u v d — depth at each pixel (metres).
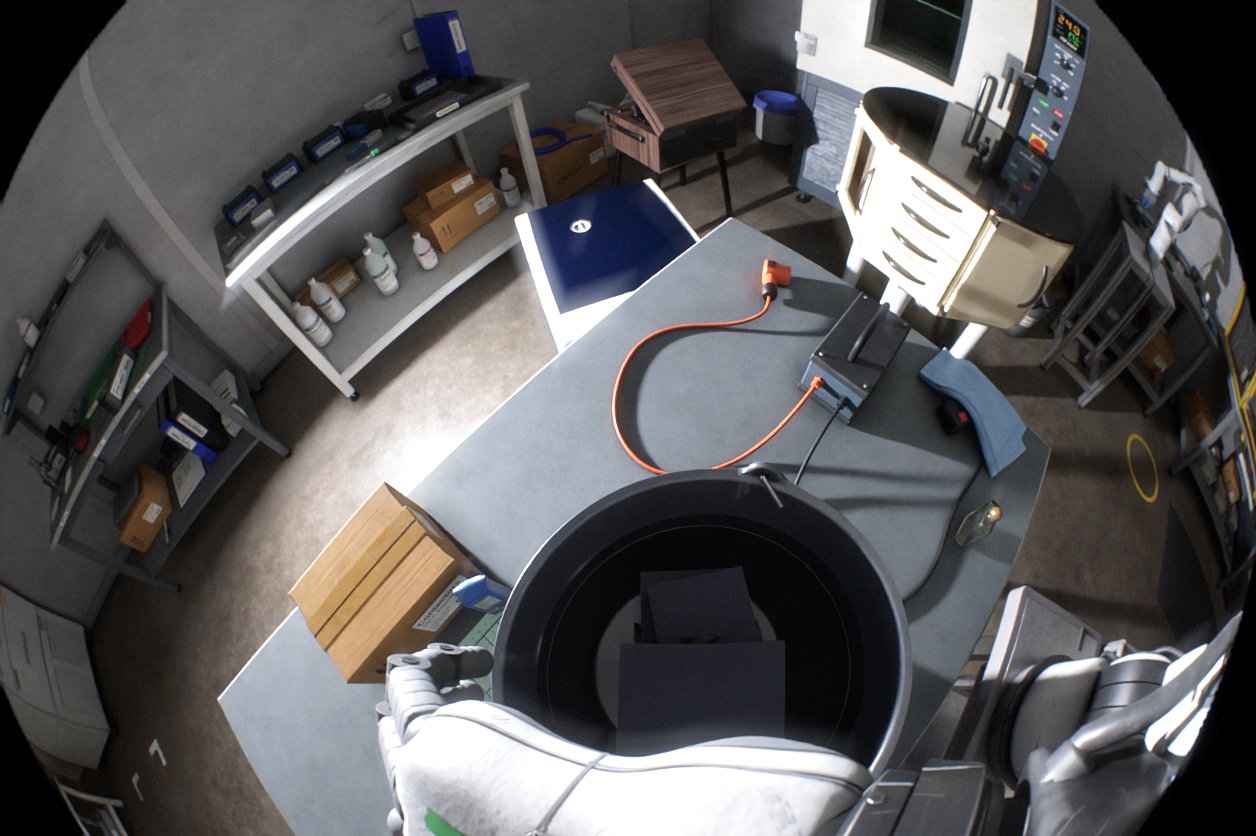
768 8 1.909
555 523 0.582
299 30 0.916
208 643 1.269
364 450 1.578
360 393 1.698
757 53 2.276
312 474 1.558
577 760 0.076
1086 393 1.269
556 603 0.354
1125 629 0.886
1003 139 0.794
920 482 0.552
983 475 0.541
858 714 0.287
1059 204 0.655
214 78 0.793
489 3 1.369
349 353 1.591
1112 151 0.868
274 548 1.434
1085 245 1.419
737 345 0.675
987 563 0.486
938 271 0.868
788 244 1.835
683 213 1.973
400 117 1.268
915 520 0.530
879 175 0.849
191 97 0.768
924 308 1.631
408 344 1.779
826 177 1.714
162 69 0.563
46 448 0.837
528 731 0.085
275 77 0.998
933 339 1.559
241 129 1.043
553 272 1.201
